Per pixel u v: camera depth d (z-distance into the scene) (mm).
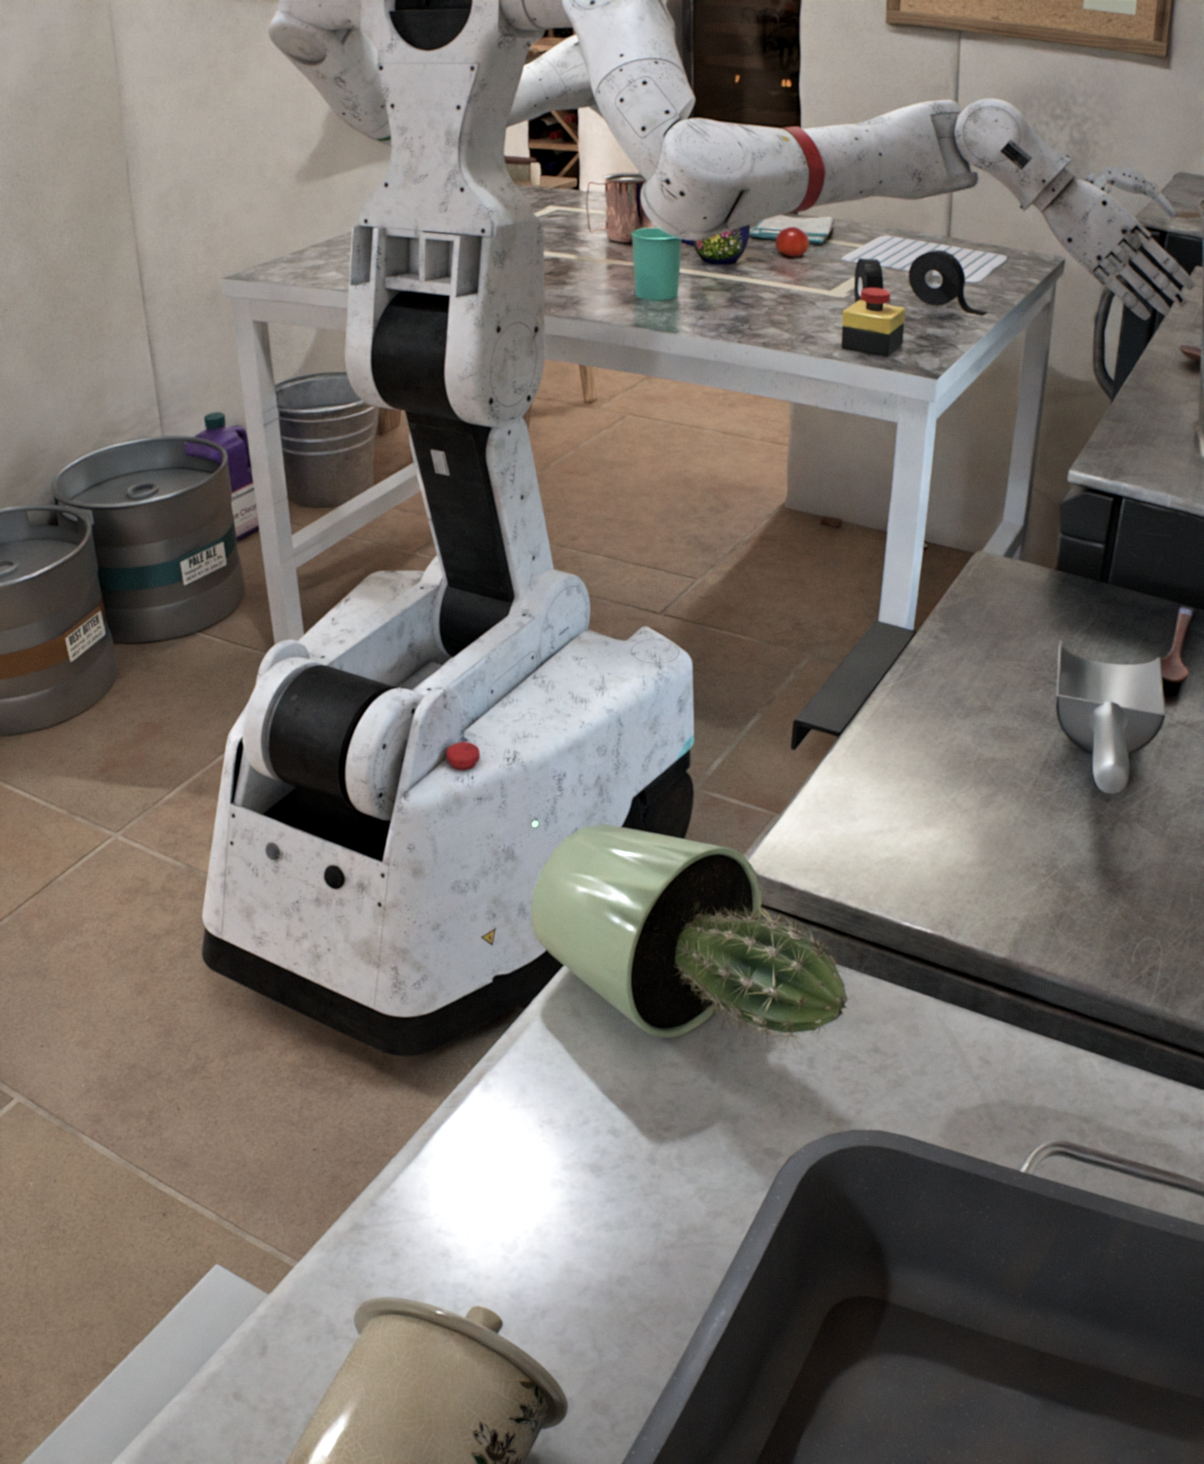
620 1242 544
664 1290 523
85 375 2778
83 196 2606
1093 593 1050
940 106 1284
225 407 3183
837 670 963
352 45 1591
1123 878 761
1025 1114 585
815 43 2544
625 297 2027
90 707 2557
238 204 2995
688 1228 548
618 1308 517
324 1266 538
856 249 2285
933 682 944
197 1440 471
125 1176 1640
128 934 2019
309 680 1677
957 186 1313
